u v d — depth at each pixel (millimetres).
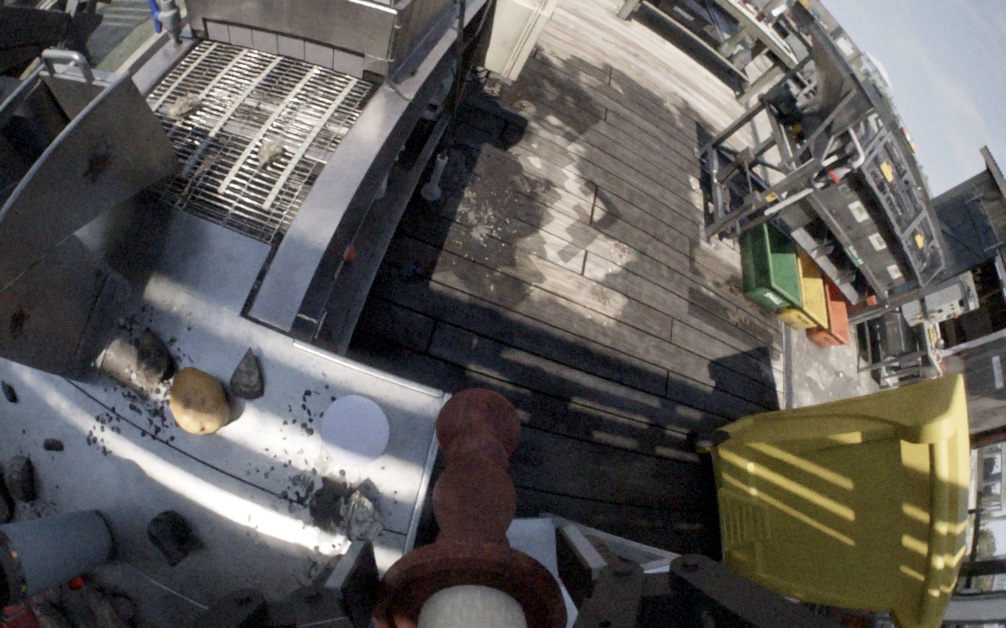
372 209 1268
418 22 585
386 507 433
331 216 512
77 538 187
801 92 3904
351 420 430
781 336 2357
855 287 2374
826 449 1069
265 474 385
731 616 57
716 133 2844
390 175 1331
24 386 234
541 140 1969
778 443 1263
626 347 1777
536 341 1610
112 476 287
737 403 1983
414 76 640
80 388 292
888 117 1186
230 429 384
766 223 2257
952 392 686
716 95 3166
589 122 2177
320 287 618
